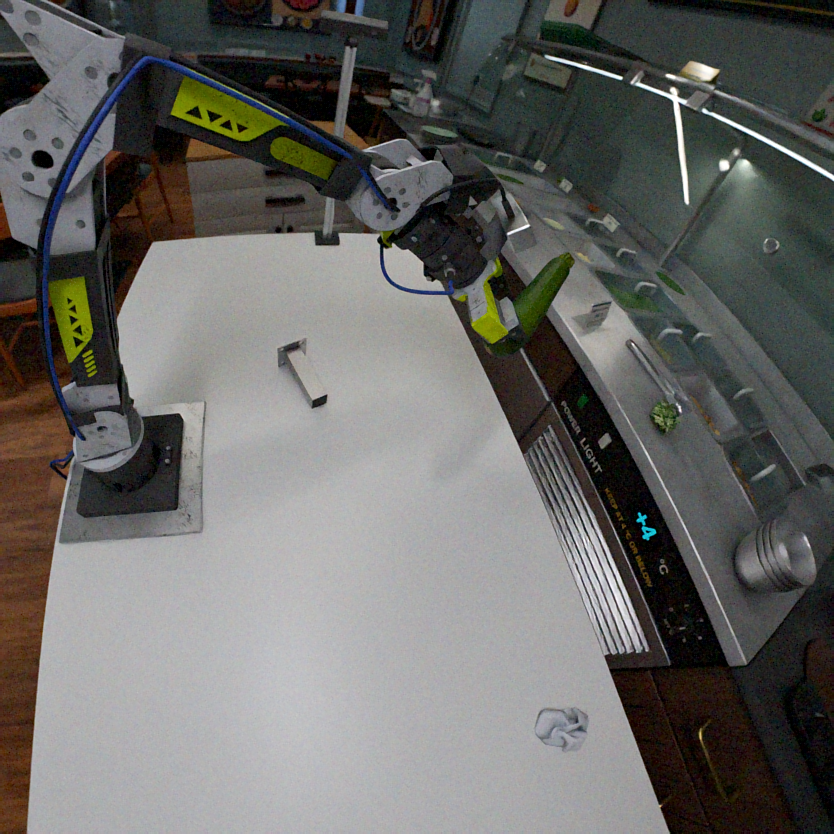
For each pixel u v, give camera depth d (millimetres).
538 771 304
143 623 300
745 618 356
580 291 734
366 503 471
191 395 489
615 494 571
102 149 135
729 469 528
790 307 717
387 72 3716
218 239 737
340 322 660
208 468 435
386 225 291
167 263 649
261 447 476
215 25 2850
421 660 366
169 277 625
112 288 244
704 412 688
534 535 502
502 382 877
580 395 640
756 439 699
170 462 397
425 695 342
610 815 276
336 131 603
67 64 97
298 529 425
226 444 463
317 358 595
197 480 413
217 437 464
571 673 387
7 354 947
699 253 957
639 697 489
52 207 118
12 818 398
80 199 149
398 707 327
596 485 624
